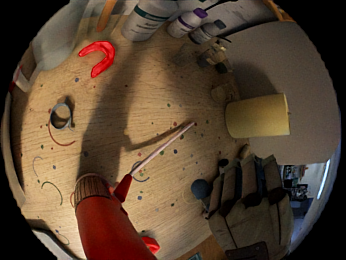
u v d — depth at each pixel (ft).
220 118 1.028
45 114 0.378
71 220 0.391
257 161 0.290
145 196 0.649
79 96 0.489
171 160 0.752
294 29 0.301
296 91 0.717
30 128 0.315
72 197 0.431
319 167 3.829
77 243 0.355
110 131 0.577
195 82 0.899
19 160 0.239
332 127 0.333
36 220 0.205
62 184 0.411
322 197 2.446
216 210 0.279
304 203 7.828
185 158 0.808
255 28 0.764
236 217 0.200
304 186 4.811
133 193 0.615
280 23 0.433
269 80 0.945
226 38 1.124
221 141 1.018
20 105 0.247
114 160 0.579
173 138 0.716
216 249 5.689
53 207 0.343
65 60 0.415
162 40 0.764
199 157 0.873
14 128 0.218
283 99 0.629
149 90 0.699
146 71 0.692
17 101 0.220
